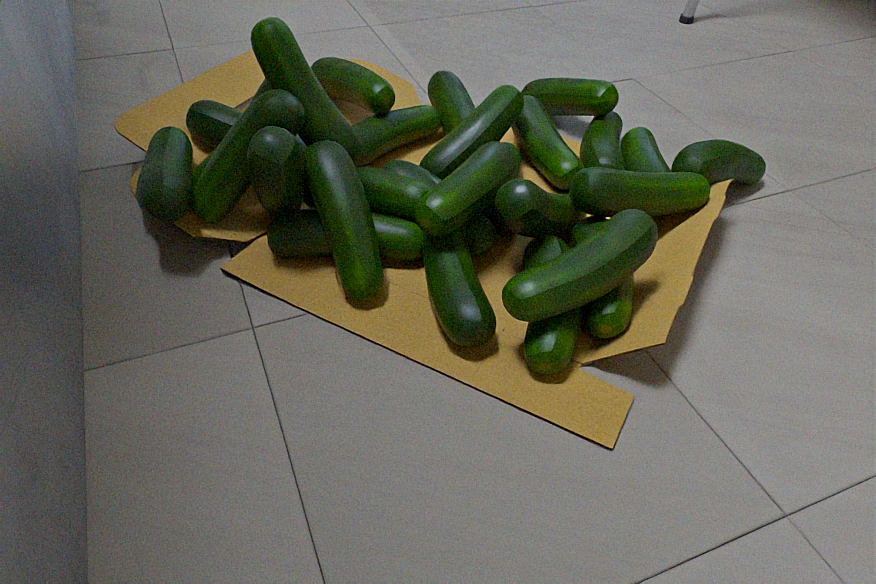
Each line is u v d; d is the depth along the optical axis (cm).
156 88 85.8
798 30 109.1
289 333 54.3
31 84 59.1
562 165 67.8
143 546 40.7
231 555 40.4
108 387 49.6
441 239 55.9
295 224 57.8
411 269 60.5
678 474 45.8
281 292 57.4
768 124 84.4
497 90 69.4
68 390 45.1
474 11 110.5
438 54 97.1
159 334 53.7
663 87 91.4
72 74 84.7
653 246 51.5
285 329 54.7
